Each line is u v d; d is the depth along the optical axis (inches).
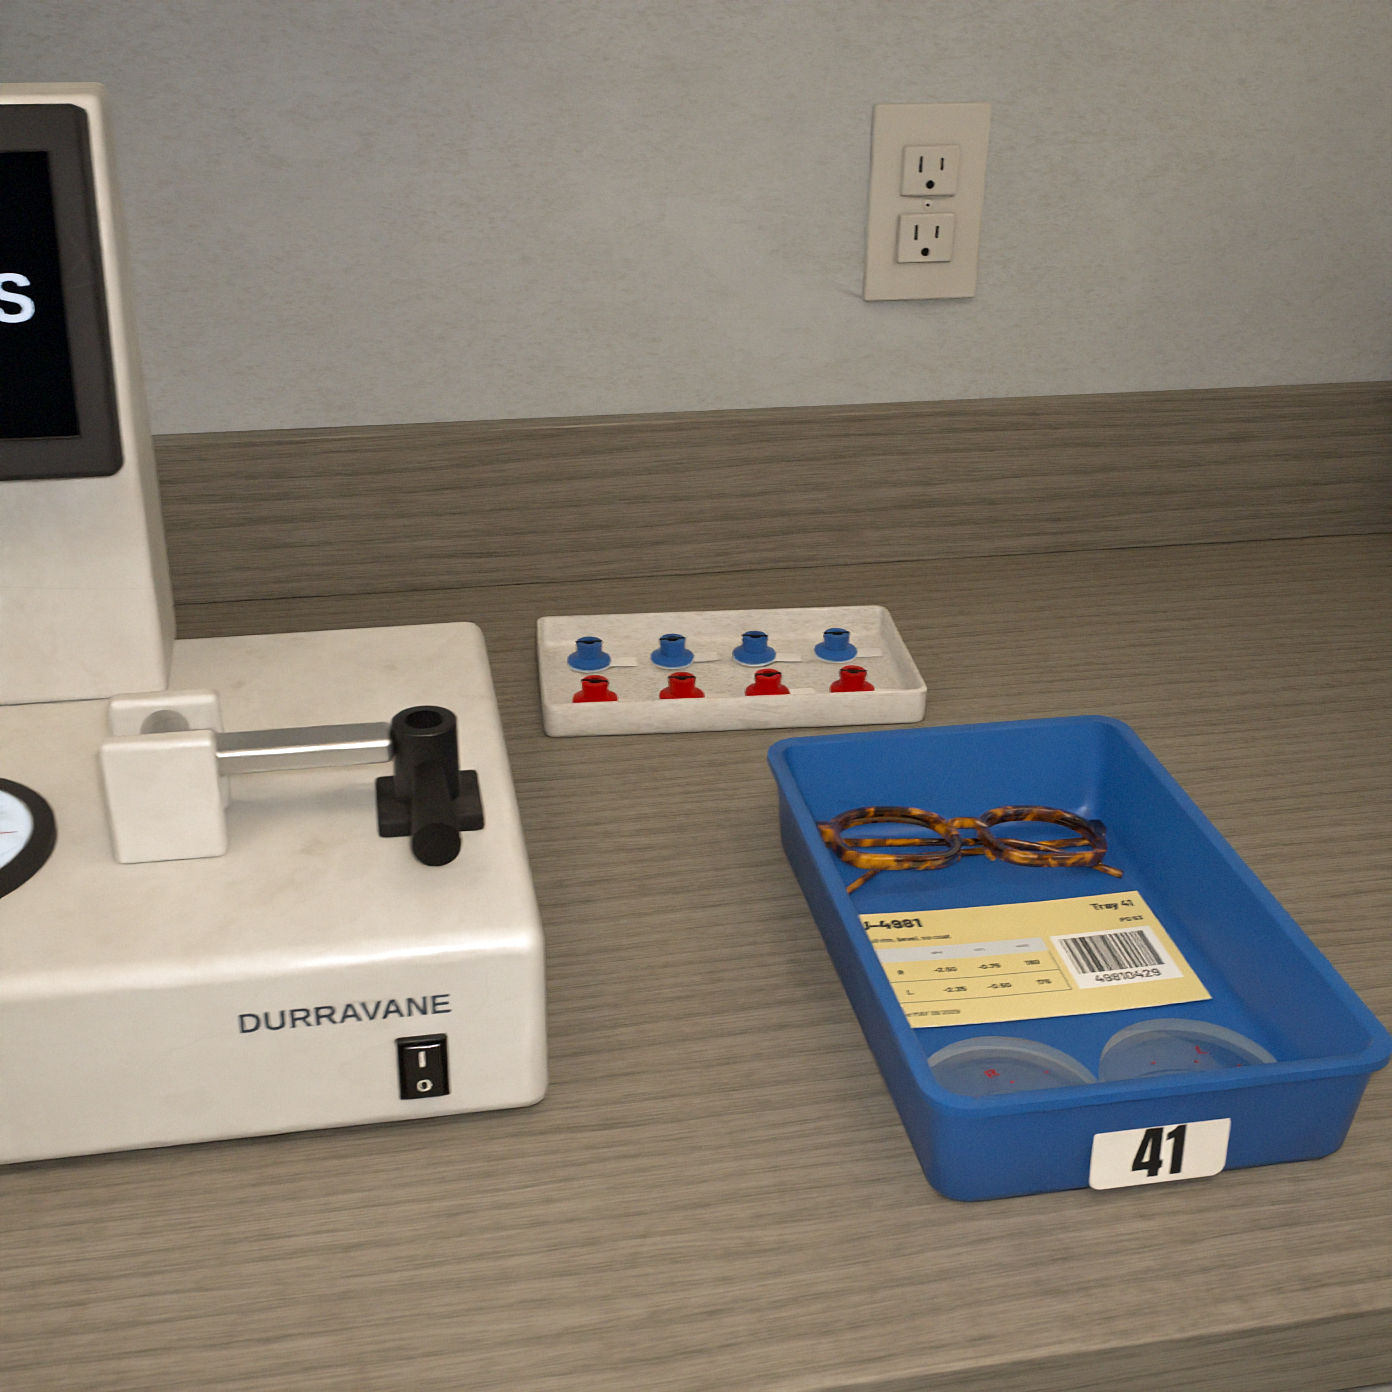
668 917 31.35
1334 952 30.78
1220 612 43.16
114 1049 24.50
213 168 38.99
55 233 27.07
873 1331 23.14
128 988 24.13
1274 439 45.96
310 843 26.96
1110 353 44.90
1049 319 44.19
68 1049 24.36
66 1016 24.13
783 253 42.20
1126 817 33.04
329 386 41.59
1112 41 41.43
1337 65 42.68
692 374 43.10
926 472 44.54
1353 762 36.71
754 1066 27.81
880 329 43.48
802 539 44.72
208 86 38.24
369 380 41.70
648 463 43.06
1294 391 45.60
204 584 42.33
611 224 41.14
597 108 39.94
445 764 27.05
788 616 41.01
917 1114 25.33
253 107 38.59
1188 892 30.72
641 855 33.11
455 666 32.29
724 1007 29.11
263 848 26.81
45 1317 23.10
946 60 40.91
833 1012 29.05
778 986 29.64
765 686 38.07
